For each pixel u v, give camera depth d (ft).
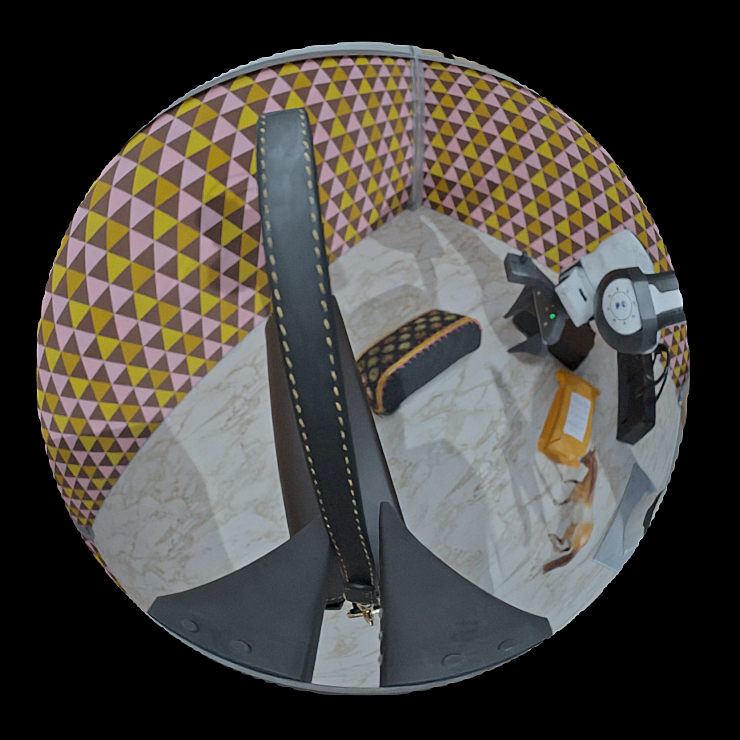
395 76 1.620
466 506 1.685
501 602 0.168
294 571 0.219
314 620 0.167
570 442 1.652
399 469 1.838
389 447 1.912
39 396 0.799
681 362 1.565
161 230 1.308
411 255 2.760
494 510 1.650
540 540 1.498
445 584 0.204
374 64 1.370
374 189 2.559
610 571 1.135
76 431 1.297
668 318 0.569
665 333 1.738
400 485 1.788
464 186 2.623
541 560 1.423
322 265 0.184
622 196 1.315
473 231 2.930
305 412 0.216
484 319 2.349
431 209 3.158
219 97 0.920
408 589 0.201
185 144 1.044
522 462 1.778
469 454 1.846
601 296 0.853
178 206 1.304
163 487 1.819
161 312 1.625
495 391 2.042
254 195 1.683
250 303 2.254
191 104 0.805
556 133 1.395
